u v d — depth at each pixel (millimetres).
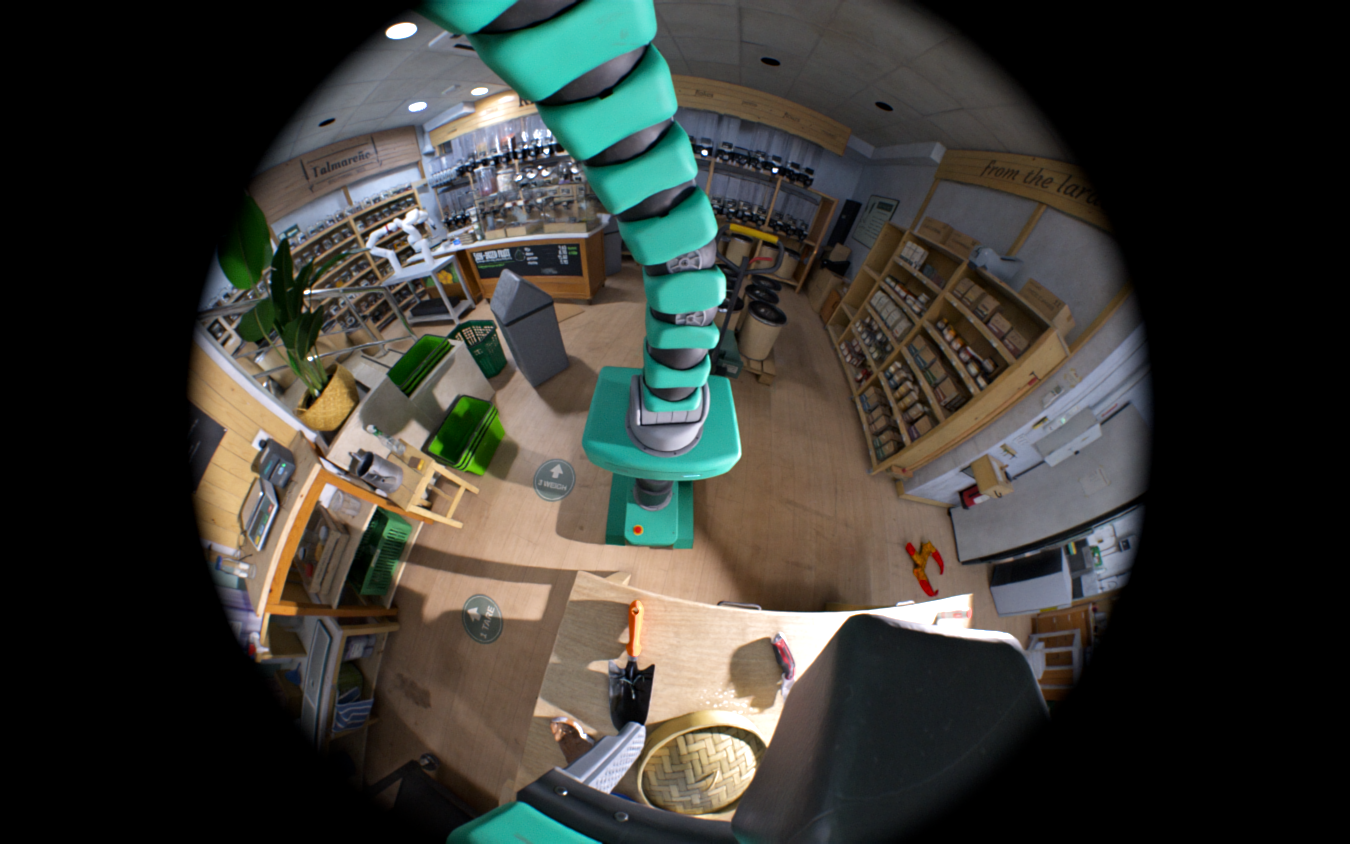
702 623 359
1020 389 498
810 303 3303
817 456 1641
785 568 1169
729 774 142
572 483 1336
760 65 765
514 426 1494
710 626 356
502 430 1408
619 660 303
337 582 344
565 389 1728
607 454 486
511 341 1303
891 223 1425
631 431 519
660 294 237
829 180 2434
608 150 108
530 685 662
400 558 764
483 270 2006
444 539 984
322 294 394
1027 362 410
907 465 1377
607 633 331
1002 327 549
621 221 189
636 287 2779
